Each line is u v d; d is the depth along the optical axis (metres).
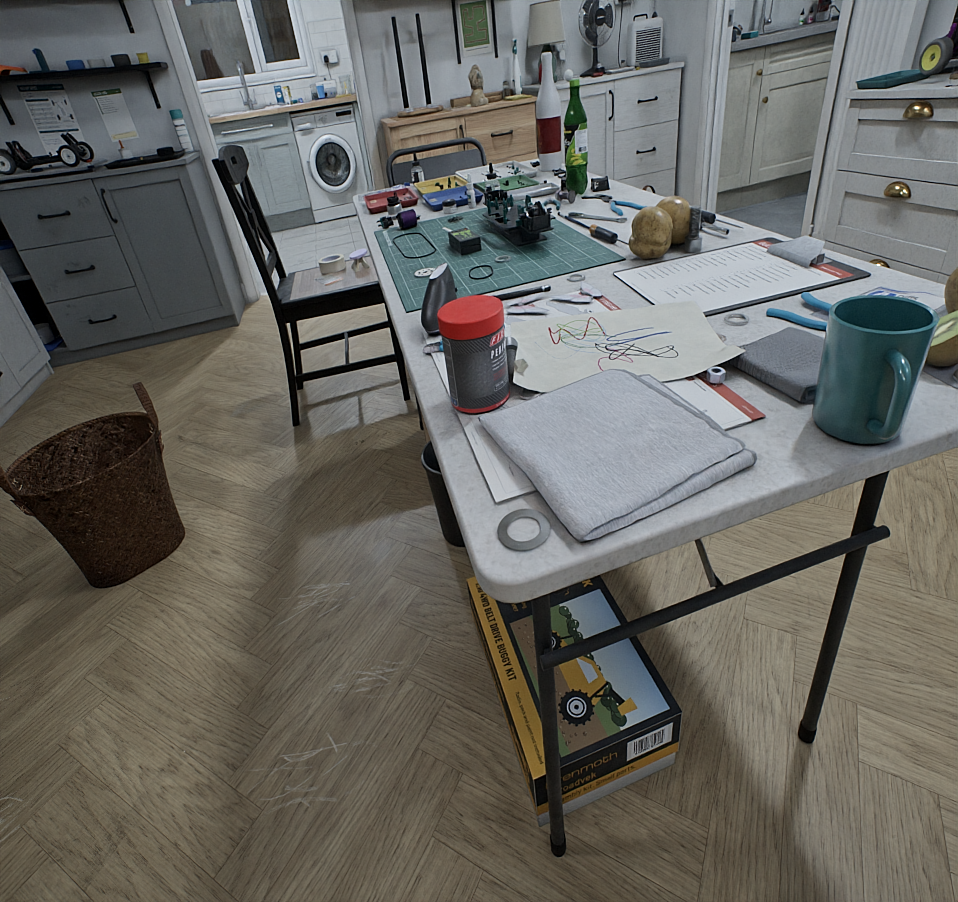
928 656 1.181
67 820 1.143
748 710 1.134
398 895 0.959
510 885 0.949
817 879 0.907
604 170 3.668
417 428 2.180
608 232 1.090
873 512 0.813
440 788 1.090
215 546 1.765
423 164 2.274
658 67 3.472
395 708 1.239
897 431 0.496
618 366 0.674
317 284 2.207
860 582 1.347
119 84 3.110
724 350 0.651
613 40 3.744
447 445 0.591
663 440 0.520
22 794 1.202
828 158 2.572
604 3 3.635
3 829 1.150
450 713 1.212
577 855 0.971
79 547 1.589
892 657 1.187
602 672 1.076
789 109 3.773
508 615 1.214
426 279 1.044
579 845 0.982
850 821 0.964
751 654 1.231
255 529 1.808
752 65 3.576
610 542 0.448
